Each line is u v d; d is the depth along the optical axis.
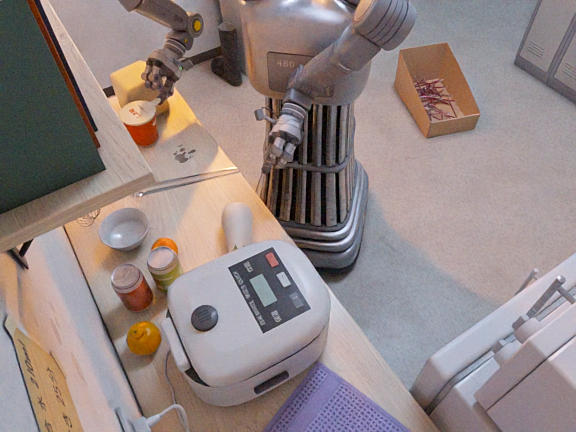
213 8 2.613
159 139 1.381
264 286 0.857
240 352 0.787
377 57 2.813
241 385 0.818
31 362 0.436
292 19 1.179
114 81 1.353
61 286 0.778
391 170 2.262
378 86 2.647
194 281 0.869
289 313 0.824
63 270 0.875
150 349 0.956
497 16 3.071
